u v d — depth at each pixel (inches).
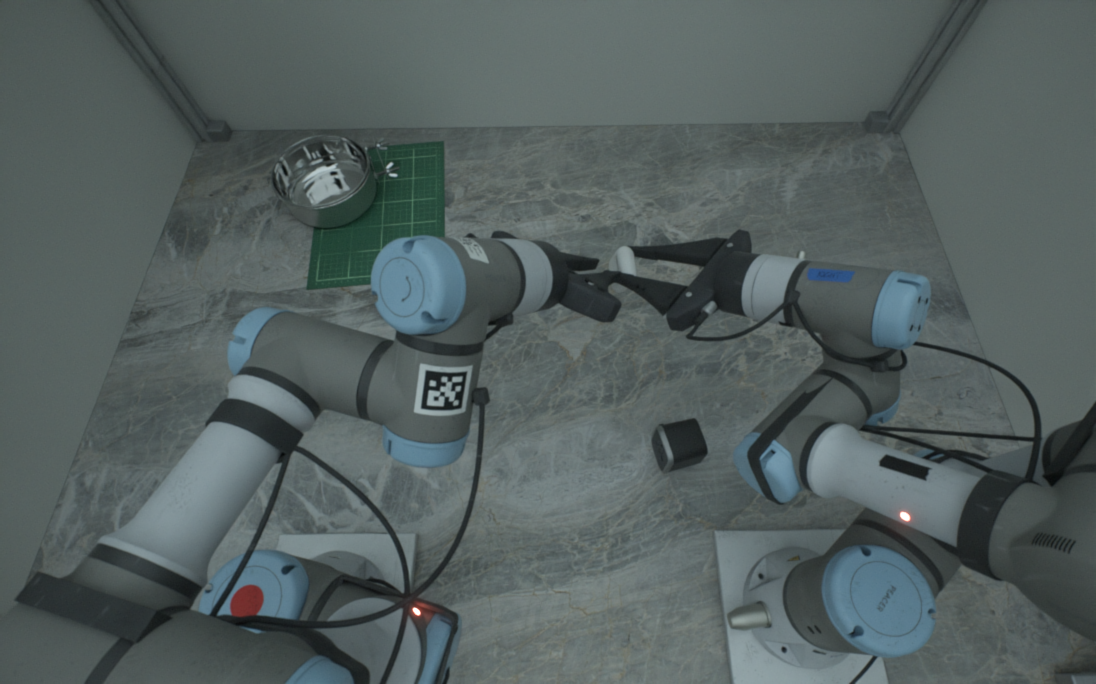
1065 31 26.91
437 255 13.43
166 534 12.61
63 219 29.73
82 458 30.25
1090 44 25.64
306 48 35.37
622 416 30.95
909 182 38.20
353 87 37.93
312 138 37.04
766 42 35.18
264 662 11.01
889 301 17.10
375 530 28.39
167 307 34.45
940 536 14.69
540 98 38.81
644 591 26.98
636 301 34.24
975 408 30.91
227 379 32.24
